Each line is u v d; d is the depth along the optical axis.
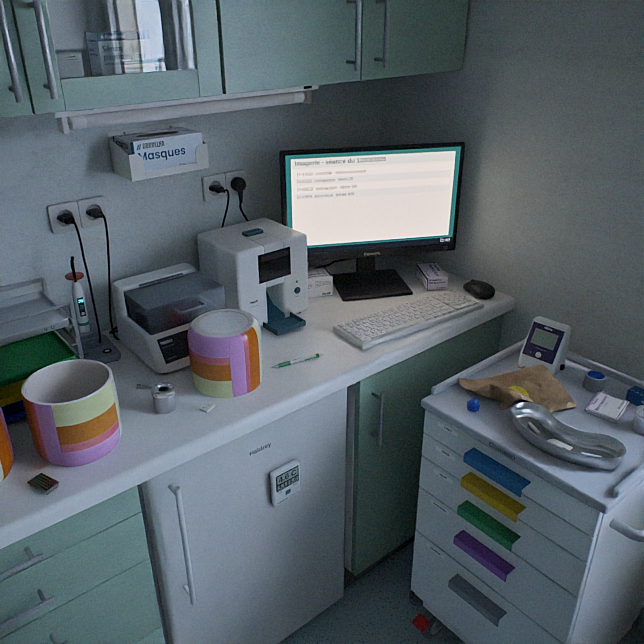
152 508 1.331
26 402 1.159
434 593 1.714
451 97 1.859
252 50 1.347
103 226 1.616
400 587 2.024
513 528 1.407
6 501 1.134
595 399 1.496
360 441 1.693
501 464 1.377
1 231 1.464
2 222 1.458
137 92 1.222
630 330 1.638
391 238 1.906
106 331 1.716
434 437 1.526
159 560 1.403
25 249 1.512
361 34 1.519
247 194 1.862
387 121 2.083
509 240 1.847
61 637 1.272
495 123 1.769
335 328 1.698
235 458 1.431
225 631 1.626
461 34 1.731
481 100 1.783
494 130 1.778
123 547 1.294
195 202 1.761
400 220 1.886
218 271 1.678
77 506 1.152
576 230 1.673
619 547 1.383
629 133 1.496
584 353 1.763
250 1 1.306
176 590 1.457
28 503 1.129
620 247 1.594
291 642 1.853
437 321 1.735
